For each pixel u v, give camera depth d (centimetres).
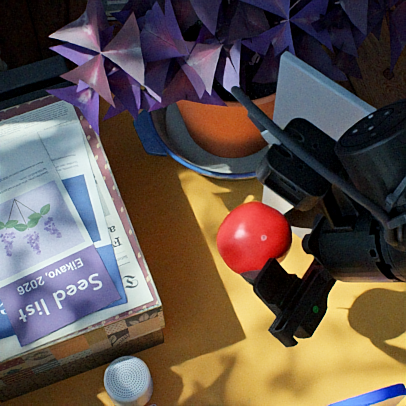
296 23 70.0
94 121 70.2
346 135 46.6
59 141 77.8
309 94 64.0
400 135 42.0
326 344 80.8
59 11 144.7
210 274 84.7
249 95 79.1
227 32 70.9
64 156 77.0
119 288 70.4
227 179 88.5
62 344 69.1
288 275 54.2
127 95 69.7
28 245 72.4
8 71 87.0
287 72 63.9
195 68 70.1
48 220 73.6
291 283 53.4
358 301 83.0
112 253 72.0
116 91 69.4
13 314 69.3
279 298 52.8
